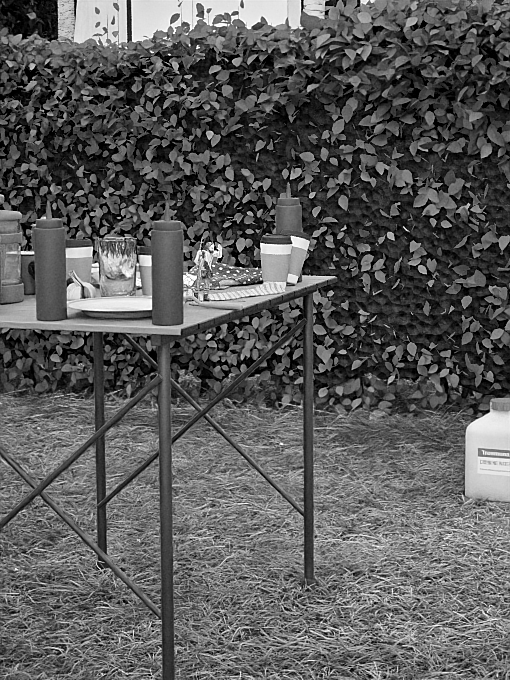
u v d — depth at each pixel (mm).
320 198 5661
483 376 5565
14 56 5931
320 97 5619
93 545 3061
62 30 32525
